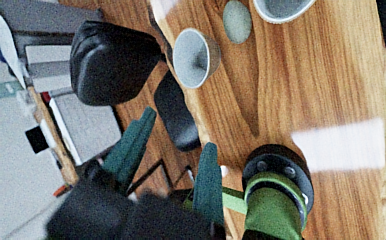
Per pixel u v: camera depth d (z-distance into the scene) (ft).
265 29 1.062
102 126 6.491
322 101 1.007
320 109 1.025
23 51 3.583
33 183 5.846
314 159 1.131
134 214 0.170
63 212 0.195
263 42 1.091
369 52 0.834
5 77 5.676
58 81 4.264
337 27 0.872
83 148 5.808
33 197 5.790
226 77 1.314
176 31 1.449
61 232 0.183
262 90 1.188
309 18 0.925
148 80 5.422
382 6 1.245
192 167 5.500
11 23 3.364
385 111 0.866
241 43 1.171
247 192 1.154
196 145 3.190
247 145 1.394
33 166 5.914
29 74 3.565
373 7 0.783
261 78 1.167
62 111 5.442
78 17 4.796
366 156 0.967
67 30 4.173
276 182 1.007
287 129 1.172
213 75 1.375
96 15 5.431
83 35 1.583
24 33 3.422
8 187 5.345
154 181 7.237
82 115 5.937
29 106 5.257
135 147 0.348
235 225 1.774
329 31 0.894
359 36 0.837
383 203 0.993
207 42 0.968
